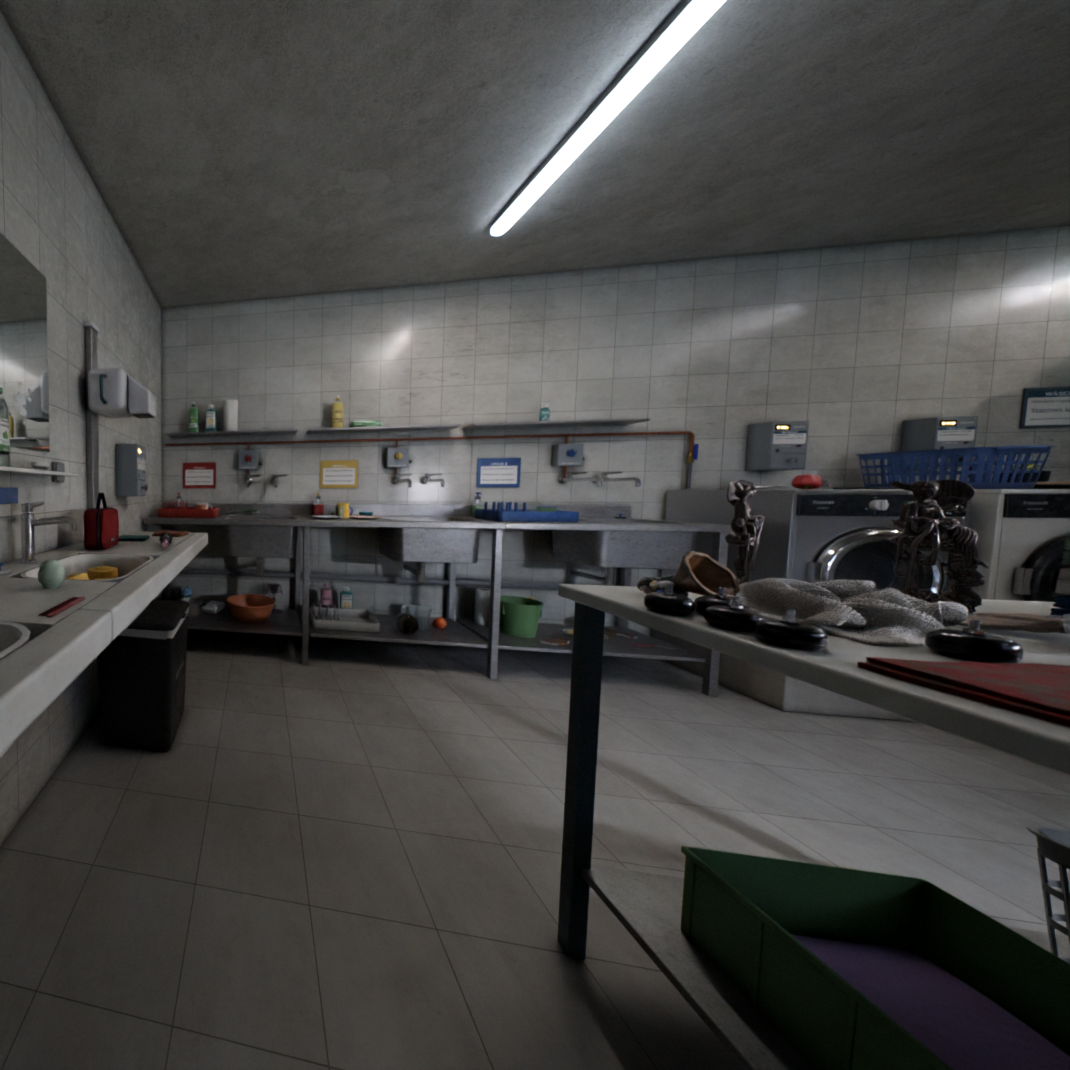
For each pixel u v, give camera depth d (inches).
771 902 29.77
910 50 51.45
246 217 82.63
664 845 48.21
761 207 79.97
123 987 34.50
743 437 98.16
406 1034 31.49
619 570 104.55
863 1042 21.56
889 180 73.05
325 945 37.67
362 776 59.95
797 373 95.56
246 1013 32.77
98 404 67.12
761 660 22.06
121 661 65.18
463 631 100.20
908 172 71.22
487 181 73.12
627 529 83.17
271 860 46.34
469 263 99.50
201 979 35.06
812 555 76.79
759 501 82.01
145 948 37.45
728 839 49.03
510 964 36.13
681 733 70.42
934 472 80.22
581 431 104.50
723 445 99.00
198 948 37.44
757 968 26.09
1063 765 13.78
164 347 124.18
